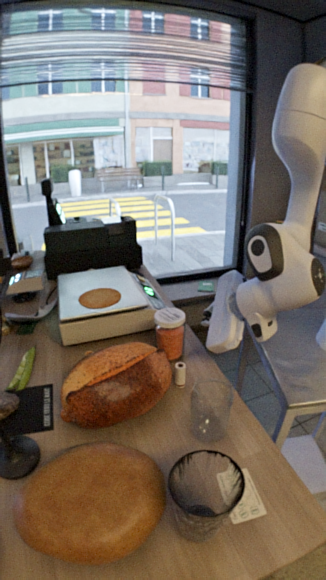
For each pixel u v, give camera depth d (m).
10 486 0.384
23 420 0.518
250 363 2.054
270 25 1.575
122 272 0.965
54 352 0.729
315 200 0.557
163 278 2.202
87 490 0.315
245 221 2.234
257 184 2.070
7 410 0.496
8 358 0.695
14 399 0.536
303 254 0.502
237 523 0.348
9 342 0.759
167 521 0.356
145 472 0.343
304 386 0.586
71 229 1.108
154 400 0.531
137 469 0.345
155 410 0.564
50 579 0.256
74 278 0.923
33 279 0.958
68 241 1.116
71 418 0.500
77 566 0.281
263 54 1.662
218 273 2.346
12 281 0.963
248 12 1.498
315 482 0.901
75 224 1.186
